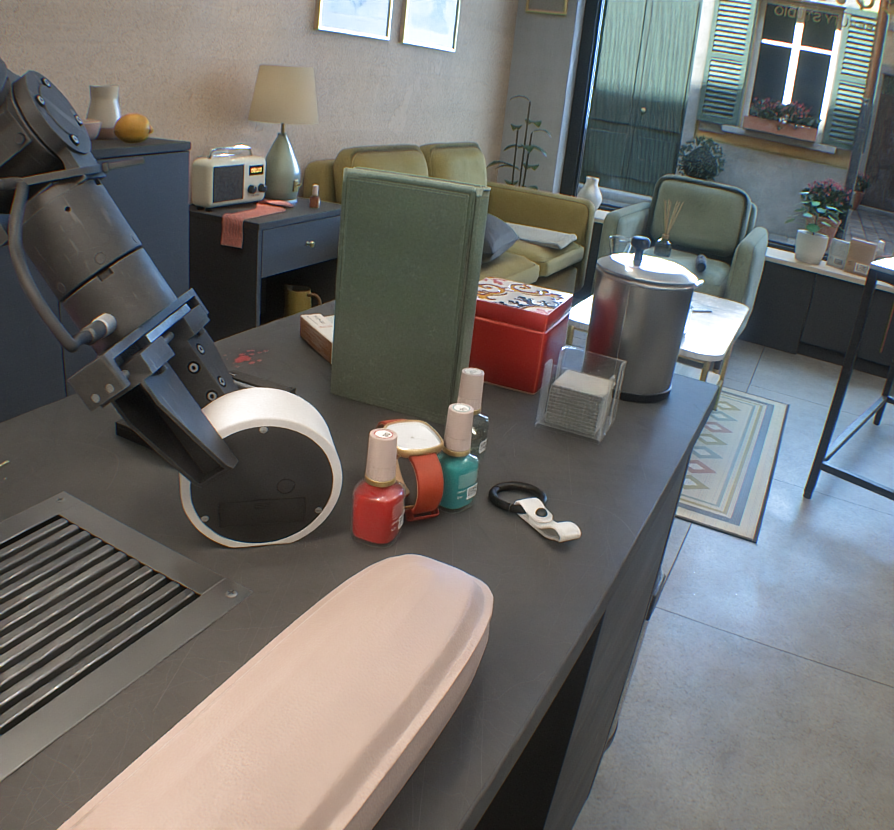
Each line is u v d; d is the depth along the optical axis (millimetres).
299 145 2730
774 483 2361
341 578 467
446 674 336
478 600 384
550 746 670
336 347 704
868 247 3449
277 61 2481
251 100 2336
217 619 416
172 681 368
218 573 456
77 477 534
